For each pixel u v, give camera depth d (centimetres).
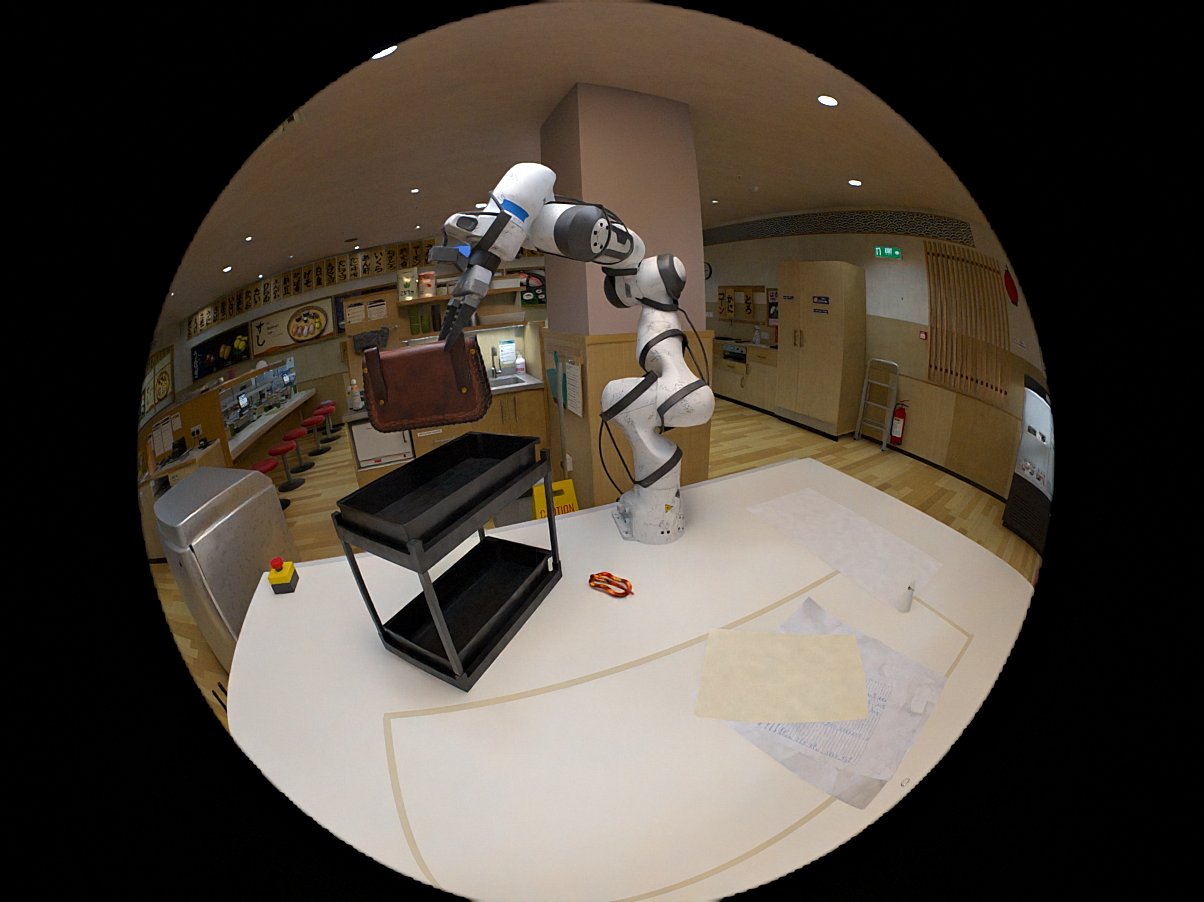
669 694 56.3
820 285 367.0
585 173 173.3
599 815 36.3
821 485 121.6
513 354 314.3
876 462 343.4
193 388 417.3
